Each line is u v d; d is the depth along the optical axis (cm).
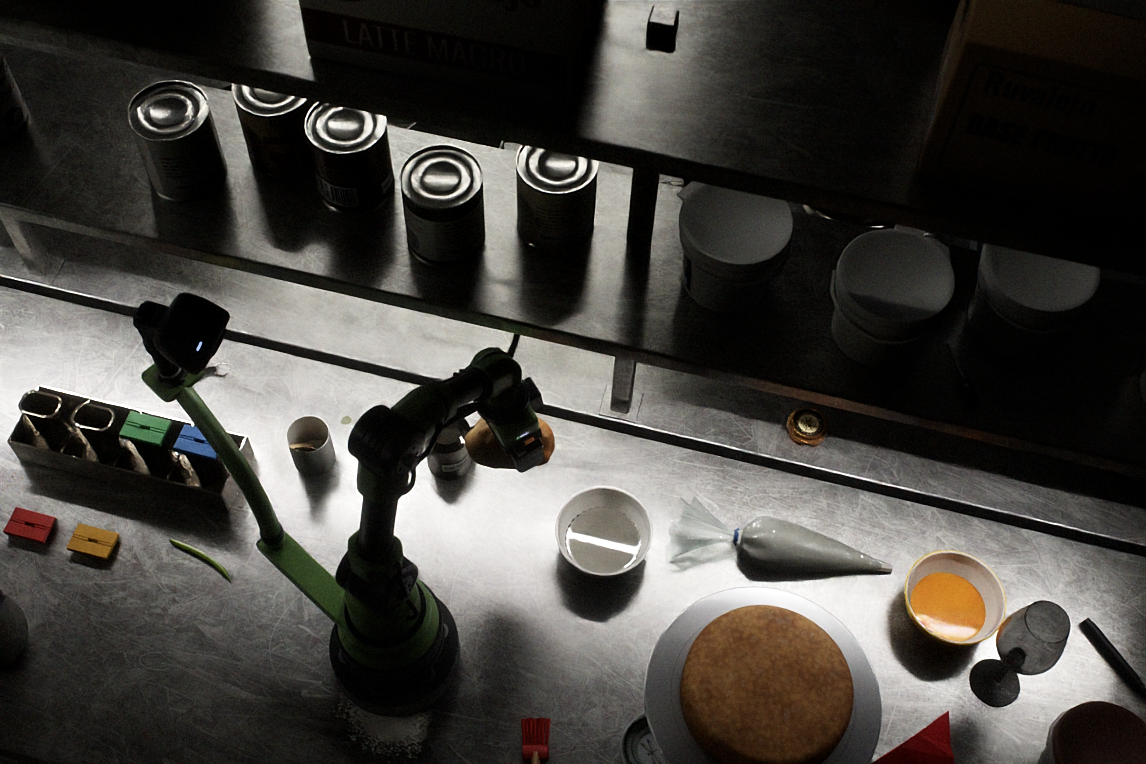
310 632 187.1
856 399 158.6
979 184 129.1
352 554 155.0
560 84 132.3
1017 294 152.5
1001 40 115.6
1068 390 159.5
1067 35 116.1
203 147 166.5
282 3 142.1
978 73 118.1
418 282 166.3
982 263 155.2
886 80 137.7
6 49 186.2
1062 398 158.9
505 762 178.0
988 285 154.0
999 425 156.8
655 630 188.2
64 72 184.1
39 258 215.0
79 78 183.5
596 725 180.8
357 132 164.0
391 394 207.9
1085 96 116.5
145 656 184.9
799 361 161.1
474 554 193.8
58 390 200.3
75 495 197.8
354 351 212.0
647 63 138.4
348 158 162.6
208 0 142.2
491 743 179.3
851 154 132.3
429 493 198.9
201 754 177.9
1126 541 196.9
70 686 182.5
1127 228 127.9
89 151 176.6
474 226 163.6
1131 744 168.9
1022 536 196.9
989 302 155.0
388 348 212.4
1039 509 199.2
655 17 139.1
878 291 152.4
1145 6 118.0
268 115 164.7
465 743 179.2
